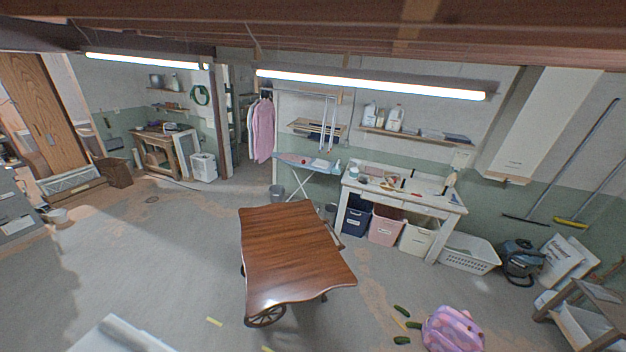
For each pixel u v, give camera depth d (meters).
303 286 1.344
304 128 2.690
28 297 1.838
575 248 2.231
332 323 1.836
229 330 1.731
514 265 2.321
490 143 2.174
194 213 2.972
